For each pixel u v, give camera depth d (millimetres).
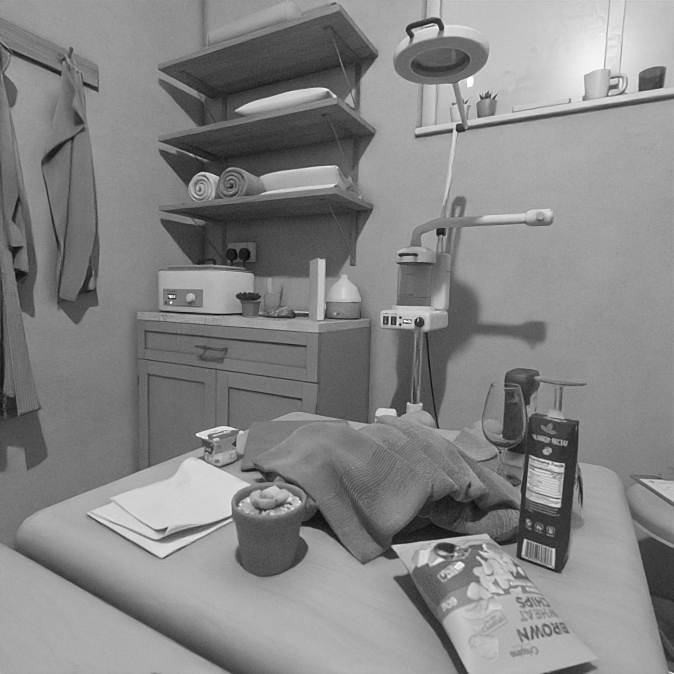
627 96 1269
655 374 1295
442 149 1549
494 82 1528
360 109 1688
